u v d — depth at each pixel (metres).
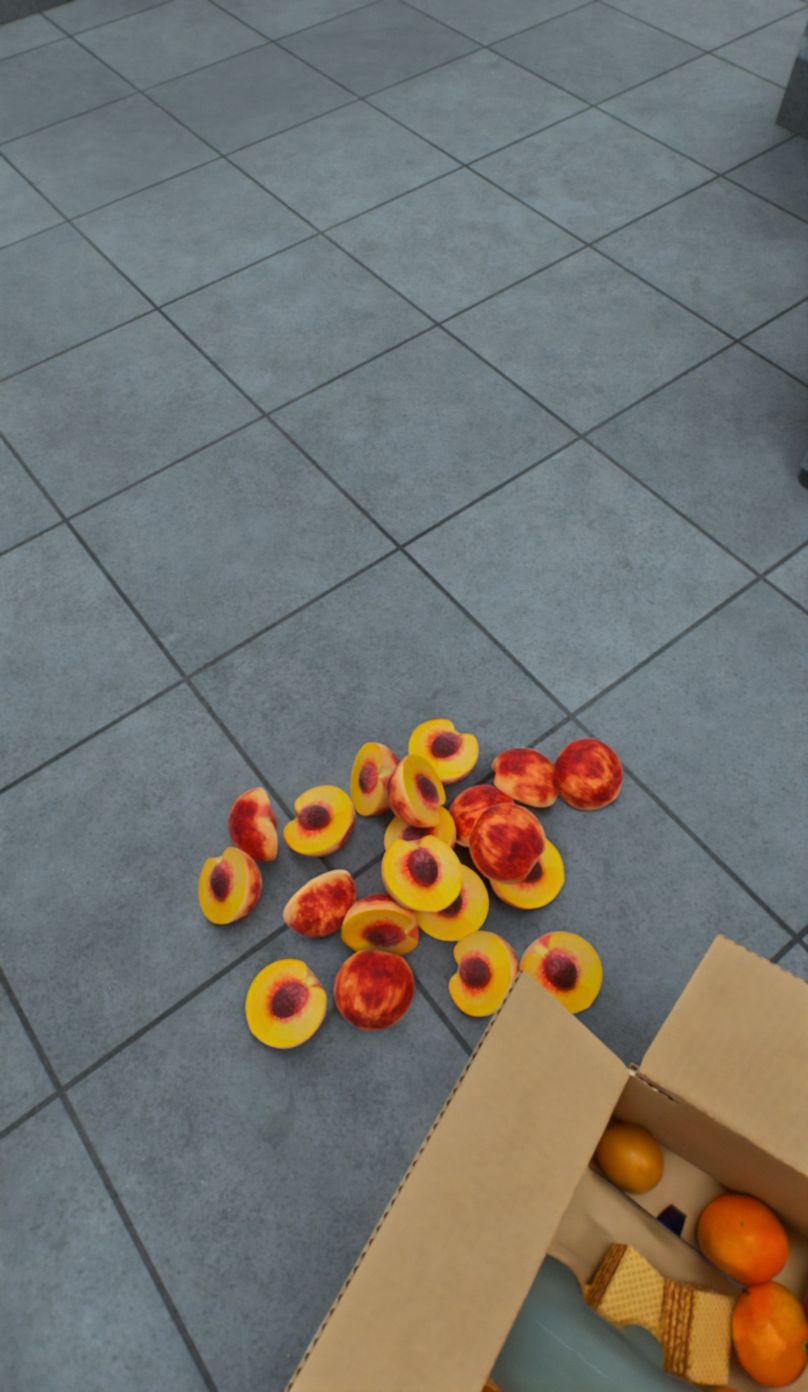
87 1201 0.688
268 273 1.308
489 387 1.162
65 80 1.638
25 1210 0.687
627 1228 0.660
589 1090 0.534
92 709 0.924
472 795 0.803
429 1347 0.459
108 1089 0.730
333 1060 0.736
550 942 0.734
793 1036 0.510
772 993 0.511
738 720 0.891
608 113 1.512
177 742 0.900
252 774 0.878
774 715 0.892
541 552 1.013
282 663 0.946
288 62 1.646
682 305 1.237
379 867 0.823
